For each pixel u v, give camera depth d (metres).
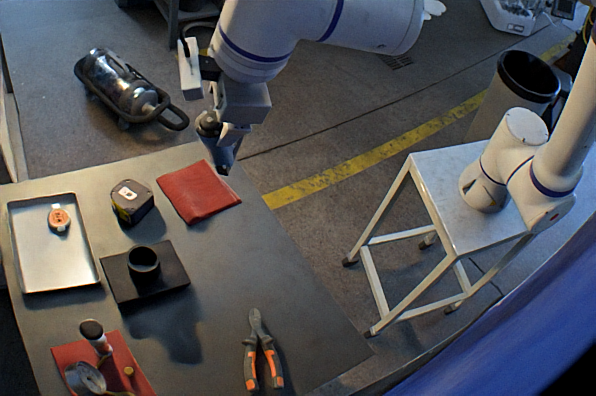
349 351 0.645
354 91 2.694
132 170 1.017
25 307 0.657
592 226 0.282
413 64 2.981
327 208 1.936
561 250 0.357
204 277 0.791
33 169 1.937
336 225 1.850
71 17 3.079
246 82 0.587
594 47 0.643
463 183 1.150
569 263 0.241
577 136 0.711
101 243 0.830
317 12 0.494
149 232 0.873
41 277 0.724
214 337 0.671
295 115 2.479
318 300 0.754
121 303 0.681
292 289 0.777
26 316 0.640
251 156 2.201
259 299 0.754
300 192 2.014
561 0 3.213
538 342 0.126
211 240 0.873
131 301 0.691
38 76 2.515
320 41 0.531
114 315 0.687
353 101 2.614
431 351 0.556
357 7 0.500
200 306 0.730
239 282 0.787
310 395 1.123
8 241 0.782
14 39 2.783
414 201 1.969
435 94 2.710
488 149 1.088
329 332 0.686
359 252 1.578
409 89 2.742
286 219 1.873
